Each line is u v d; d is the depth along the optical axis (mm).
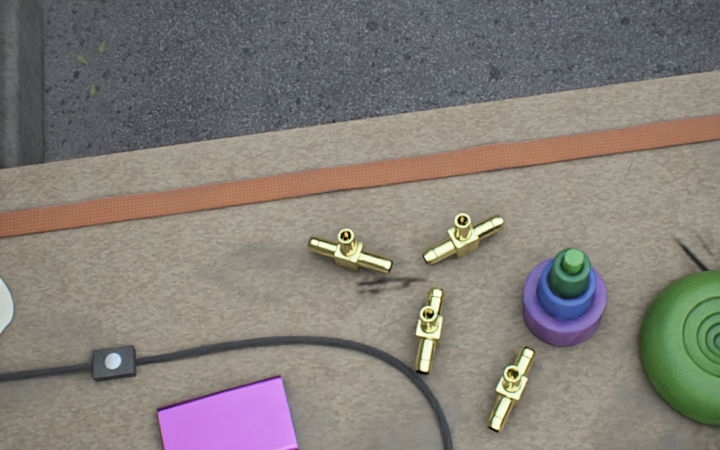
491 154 1151
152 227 1155
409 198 1146
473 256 1117
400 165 1157
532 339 1080
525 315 1071
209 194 1159
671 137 1146
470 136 1168
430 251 1100
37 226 1161
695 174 1133
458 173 1150
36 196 1179
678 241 1107
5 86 1952
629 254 1105
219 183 1165
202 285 1126
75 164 1190
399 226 1135
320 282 1118
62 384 1098
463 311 1096
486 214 1133
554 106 1174
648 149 1147
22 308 1131
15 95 1954
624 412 1046
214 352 1099
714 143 1144
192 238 1147
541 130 1164
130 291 1130
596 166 1144
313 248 1113
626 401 1050
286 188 1156
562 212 1128
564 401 1055
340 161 1168
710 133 1145
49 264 1148
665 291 1065
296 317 1106
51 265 1147
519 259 1112
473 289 1104
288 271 1125
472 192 1143
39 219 1163
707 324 1046
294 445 1048
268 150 1179
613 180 1137
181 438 1058
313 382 1080
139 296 1127
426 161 1156
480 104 1181
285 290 1118
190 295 1123
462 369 1074
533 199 1135
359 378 1078
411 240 1128
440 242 1106
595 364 1066
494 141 1164
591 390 1057
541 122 1168
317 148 1176
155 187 1172
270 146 1181
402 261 1120
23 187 1184
